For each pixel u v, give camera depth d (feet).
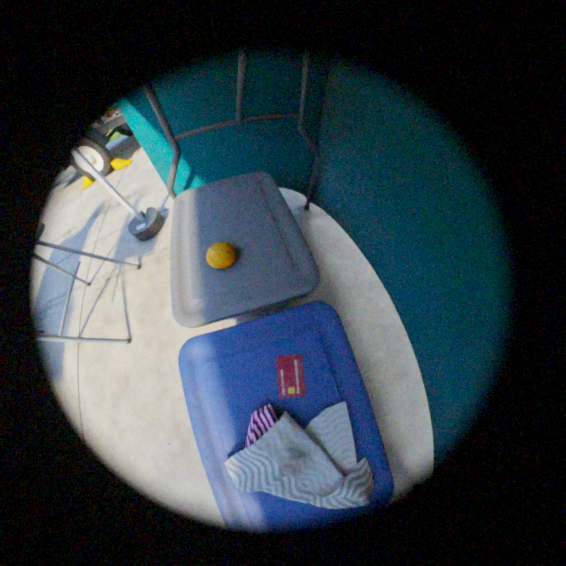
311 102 1.313
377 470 0.643
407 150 0.821
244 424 0.791
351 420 0.786
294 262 1.174
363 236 1.616
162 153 1.368
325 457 0.686
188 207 1.420
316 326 1.005
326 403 0.826
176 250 1.216
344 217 1.837
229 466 0.662
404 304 1.286
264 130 1.484
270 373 0.900
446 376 0.918
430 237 0.906
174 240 1.256
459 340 0.811
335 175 1.719
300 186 2.275
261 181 1.541
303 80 0.887
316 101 1.311
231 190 1.484
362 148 1.187
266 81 1.054
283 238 1.254
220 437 0.762
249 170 1.837
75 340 1.260
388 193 1.134
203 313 1.025
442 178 0.686
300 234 1.239
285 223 1.308
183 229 1.326
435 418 1.003
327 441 0.738
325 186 2.002
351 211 1.678
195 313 1.037
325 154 1.736
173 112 1.071
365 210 1.466
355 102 0.994
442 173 0.674
